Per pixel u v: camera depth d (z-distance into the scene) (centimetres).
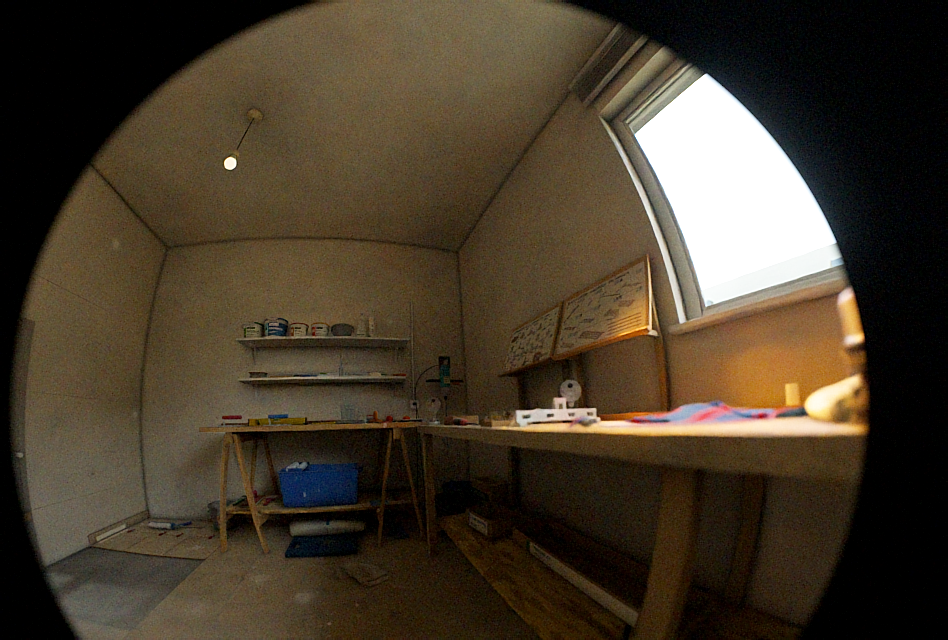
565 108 80.9
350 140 107.9
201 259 163.6
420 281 225.9
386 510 205.9
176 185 98.1
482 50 58.4
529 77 69.9
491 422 70.7
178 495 151.9
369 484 203.1
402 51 58.7
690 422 30.7
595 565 76.4
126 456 124.7
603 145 70.6
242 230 164.8
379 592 101.4
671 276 63.4
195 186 106.0
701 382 57.0
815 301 24.3
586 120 73.1
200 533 135.6
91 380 93.1
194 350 162.8
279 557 124.4
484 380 198.9
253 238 178.5
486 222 179.0
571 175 92.2
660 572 23.2
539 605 61.6
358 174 135.9
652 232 64.2
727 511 47.3
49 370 60.6
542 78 69.3
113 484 108.1
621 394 86.8
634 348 79.8
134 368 135.2
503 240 158.9
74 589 44.0
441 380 216.1
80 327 79.8
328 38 47.0
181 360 158.6
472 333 216.8
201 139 76.1
